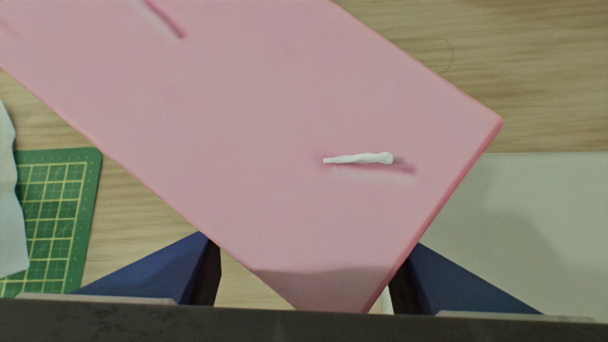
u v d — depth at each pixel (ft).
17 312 0.167
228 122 0.272
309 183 0.263
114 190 1.883
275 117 0.272
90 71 0.279
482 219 1.581
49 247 1.808
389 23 2.049
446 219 1.595
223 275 1.704
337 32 0.281
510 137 1.787
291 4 0.285
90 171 1.916
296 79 0.276
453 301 0.274
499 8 2.017
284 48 0.280
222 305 1.663
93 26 0.285
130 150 0.268
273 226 0.259
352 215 0.259
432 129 0.269
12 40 0.283
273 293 1.660
